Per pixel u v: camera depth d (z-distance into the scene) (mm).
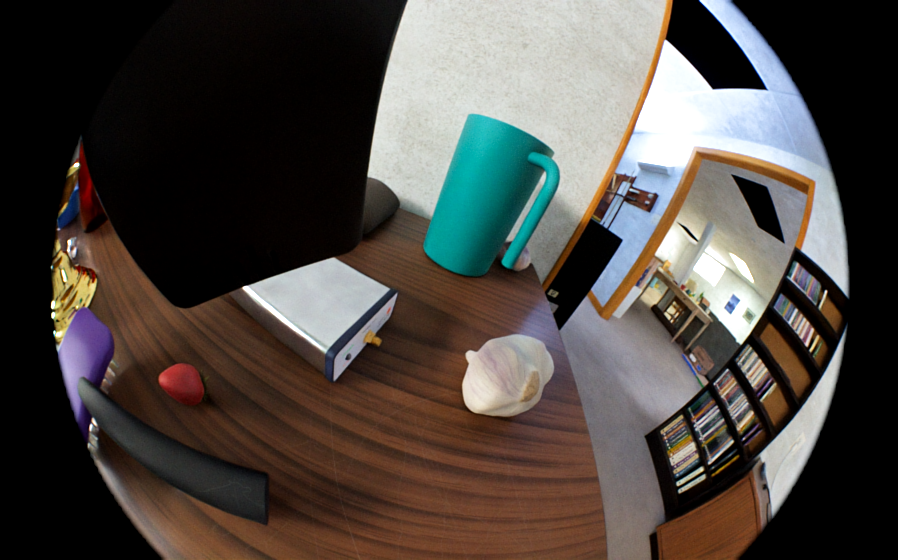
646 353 2046
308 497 69
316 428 101
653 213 1873
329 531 60
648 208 1907
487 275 329
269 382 107
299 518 58
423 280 259
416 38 277
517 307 288
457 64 301
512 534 81
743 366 558
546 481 116
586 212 400
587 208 399
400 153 394
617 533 478
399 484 94
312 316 128
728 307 3770
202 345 96
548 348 241
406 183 421
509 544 76
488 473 114
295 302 130
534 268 434
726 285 3993
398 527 74
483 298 275
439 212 278
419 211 446
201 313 111
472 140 224
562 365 225
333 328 128
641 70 235
